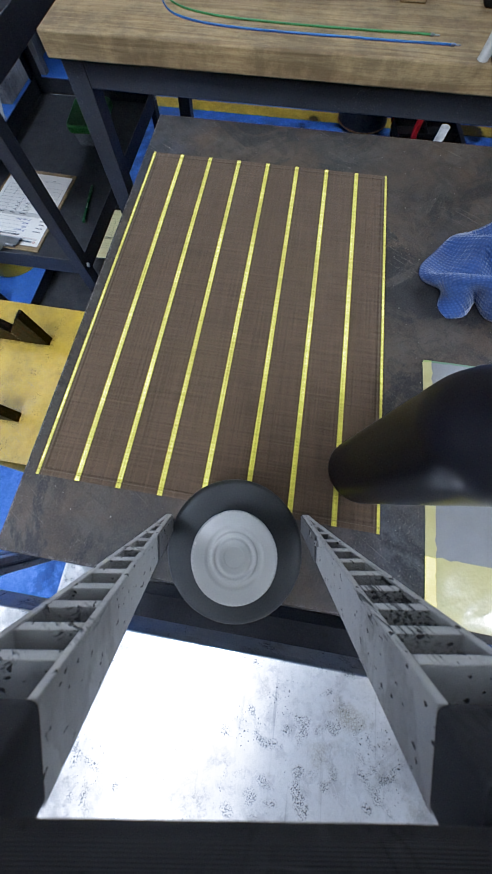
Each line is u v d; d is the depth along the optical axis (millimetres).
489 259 340
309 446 296
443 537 270
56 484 289
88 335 337
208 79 460
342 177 410
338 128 1661
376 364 322
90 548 271
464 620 250
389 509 279
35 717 58
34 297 1125
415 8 432
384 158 424
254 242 376
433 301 349
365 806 321
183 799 324
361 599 93
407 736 68
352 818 318
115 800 324
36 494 286
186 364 325
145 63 441
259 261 367
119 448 297
